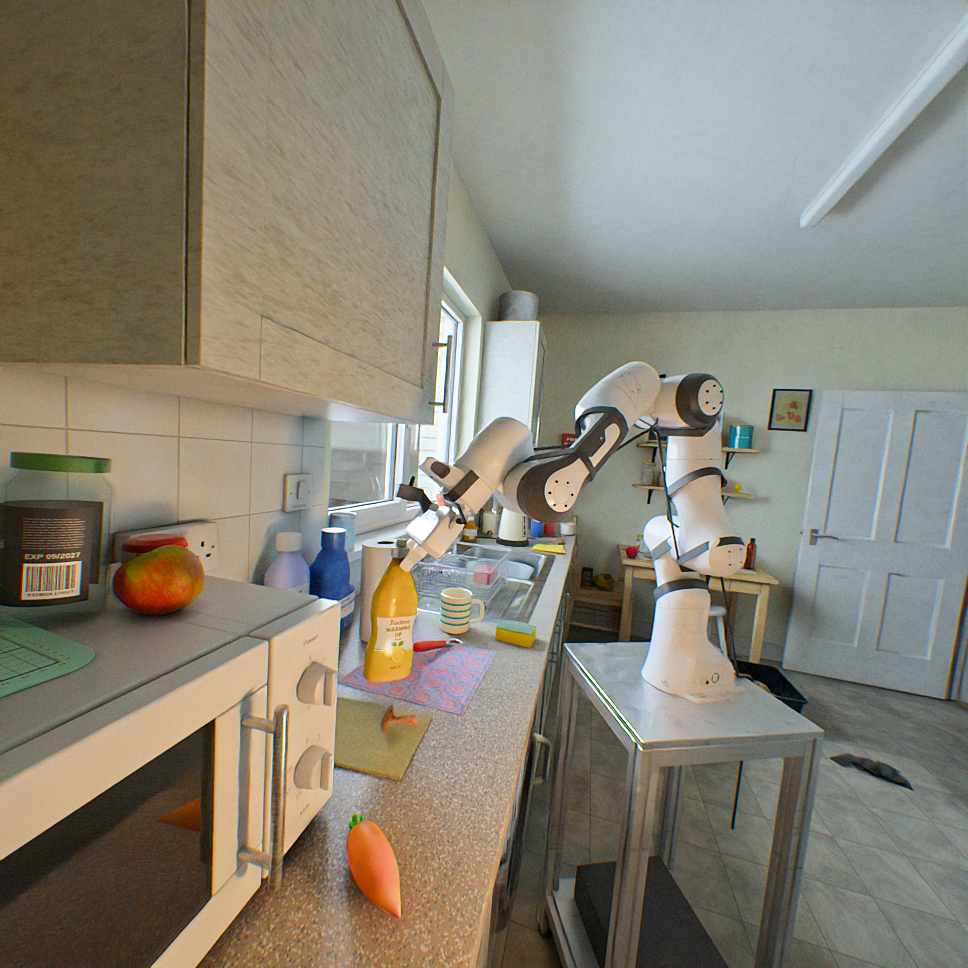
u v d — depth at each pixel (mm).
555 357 3337
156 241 380
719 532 824
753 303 2826
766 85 1256
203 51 355
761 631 2556
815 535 2752
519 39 1175
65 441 534
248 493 828
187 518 707
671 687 900
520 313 2347
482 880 435
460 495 656
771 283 2519
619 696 873
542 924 1143
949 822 1664
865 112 1322
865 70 1189
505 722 699
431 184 820
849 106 1305
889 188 1648
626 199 1837
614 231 2092
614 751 1931
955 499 2563
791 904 838
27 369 491
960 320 2644
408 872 437
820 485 2765
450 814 512
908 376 2734
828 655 2810
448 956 366
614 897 793
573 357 3299
